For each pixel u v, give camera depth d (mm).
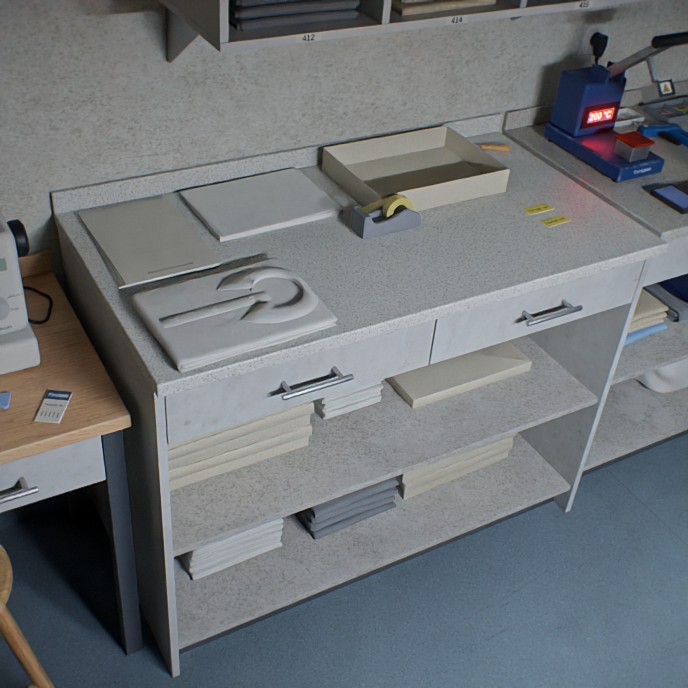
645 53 2154
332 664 2157
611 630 2284
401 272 1876
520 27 2329
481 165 2248
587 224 2090
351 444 2153
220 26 1505
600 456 2643
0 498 1633
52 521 2447
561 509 2602
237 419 1727
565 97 2349
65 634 2175
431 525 2390
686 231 2123
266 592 2188
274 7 1575
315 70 2106
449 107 2363
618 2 1901
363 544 2325
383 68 2195
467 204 2130
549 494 2510
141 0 1821
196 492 2000
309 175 2195
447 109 2363
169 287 1743
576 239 2032
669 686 2168
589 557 2468
